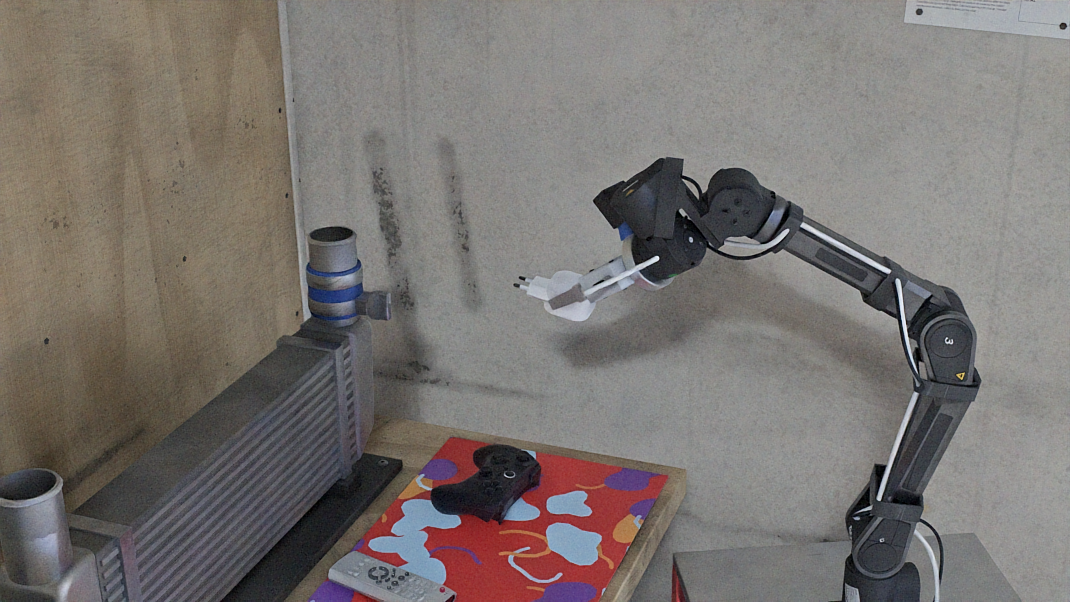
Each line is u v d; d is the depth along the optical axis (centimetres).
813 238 152.8
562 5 205.4
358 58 220.6
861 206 200.9
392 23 216.2
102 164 184.3
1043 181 190.6
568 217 218.0
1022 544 211.7
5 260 169.4
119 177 188.0
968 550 189.6
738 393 219.1
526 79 211.8
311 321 182.9
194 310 209.0
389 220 229.8
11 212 169.3
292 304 236.4
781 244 153.9
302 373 170.4
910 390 208.8
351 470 184.2
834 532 222.3
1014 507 209.9
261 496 163.7
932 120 192.8
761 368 216.1
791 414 217.2
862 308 206.6
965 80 189.3
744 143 203.5
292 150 229.6
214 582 157.0
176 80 197.2
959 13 186.1
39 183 173.3
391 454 196.4
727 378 218.8
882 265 155.5
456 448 197.1
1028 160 190.3
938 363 156.4
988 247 196.7
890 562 167.0
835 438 216.1
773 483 222.9
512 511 182.1
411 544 175.4
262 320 227.8
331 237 182.4
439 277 230.5
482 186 221.3
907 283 155.4
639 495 185.3
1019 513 210.0
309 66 224.2
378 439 200.4
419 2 213.3
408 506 183.5
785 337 212.7
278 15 220.7
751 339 214.8
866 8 190.3
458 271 228.8
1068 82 184.7
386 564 167.5
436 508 180.8
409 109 220.8
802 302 209.6
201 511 152.3
